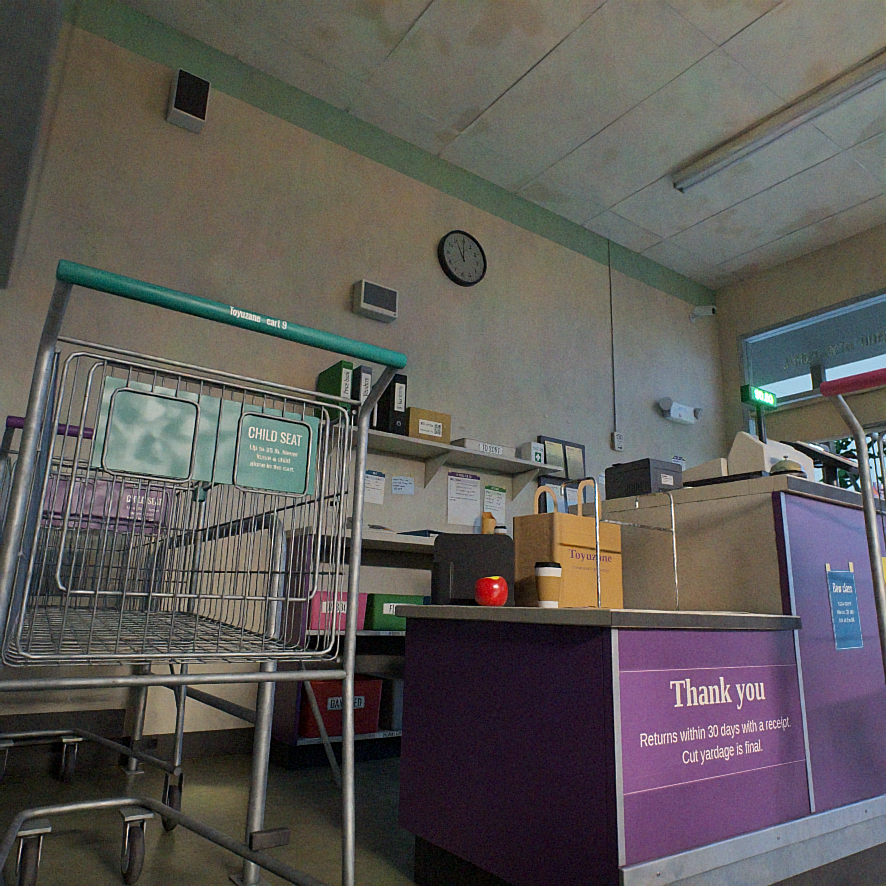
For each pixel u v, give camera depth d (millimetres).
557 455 4076
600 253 4773
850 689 1603
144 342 2836
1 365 2518
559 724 1229
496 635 1408
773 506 1590
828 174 4093
